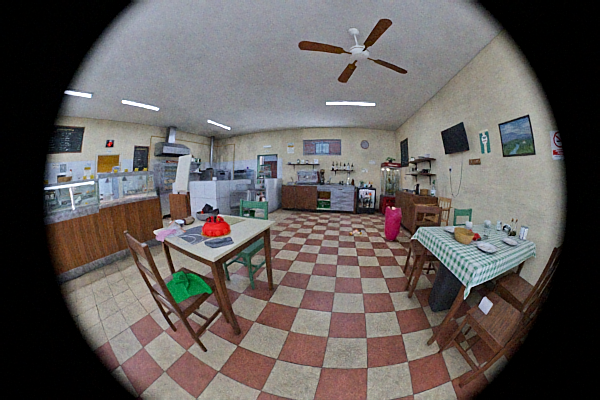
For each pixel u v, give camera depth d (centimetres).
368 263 203.6
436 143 240.5
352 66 140.3
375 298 130.3
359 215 497.0
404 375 37.2
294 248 259.6
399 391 25.8
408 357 51.5
